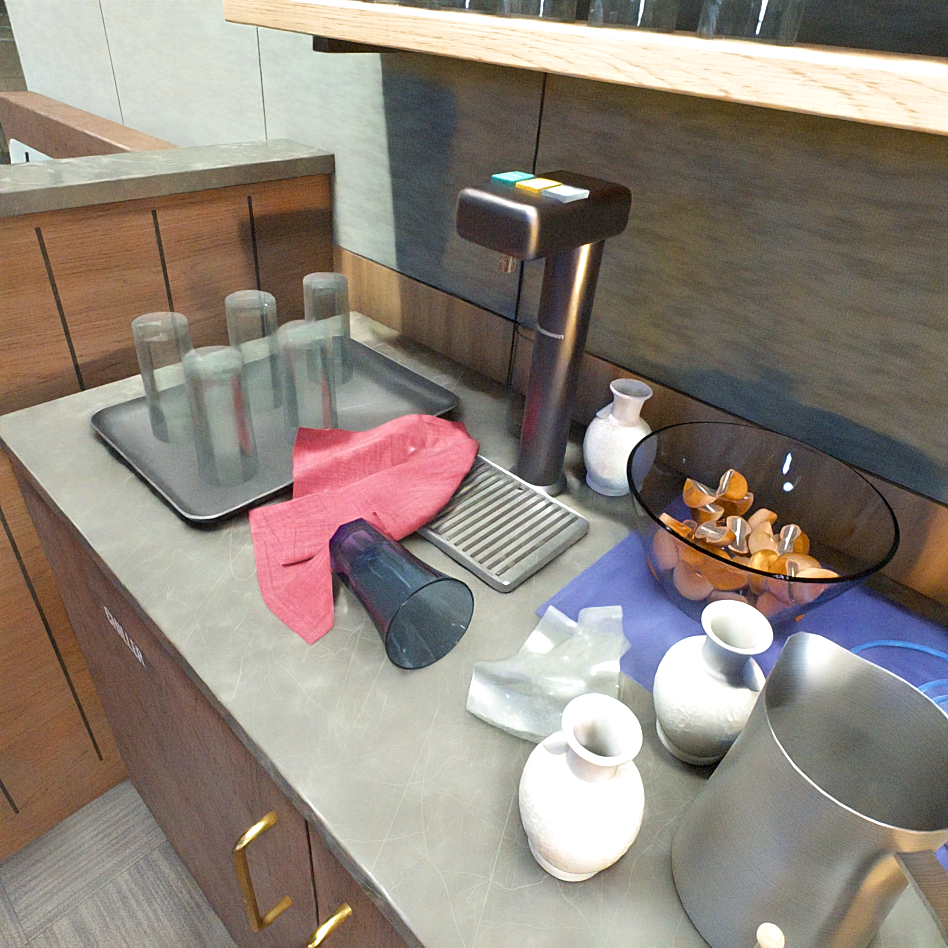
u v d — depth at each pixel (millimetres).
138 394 924
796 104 421
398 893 438
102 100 1604
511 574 679
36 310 893
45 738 1208
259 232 1075
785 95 423
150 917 1203
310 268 1175
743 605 486
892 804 410
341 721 537
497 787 501
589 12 723
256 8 742
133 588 637
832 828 333
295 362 1017
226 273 1065
